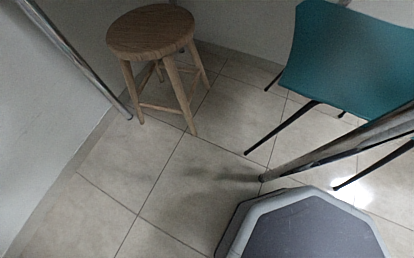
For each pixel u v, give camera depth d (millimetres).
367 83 308
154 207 621
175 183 661
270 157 698
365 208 582
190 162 700
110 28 427
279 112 799
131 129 780
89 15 488
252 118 788
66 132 585
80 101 595
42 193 565
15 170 448
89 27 507
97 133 736
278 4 604
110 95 613
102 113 727
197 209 615
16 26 332
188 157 710
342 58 345
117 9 572
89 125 681
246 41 830
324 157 267
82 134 662
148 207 621
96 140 746
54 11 393
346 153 222
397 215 559
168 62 427
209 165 692
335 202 377
